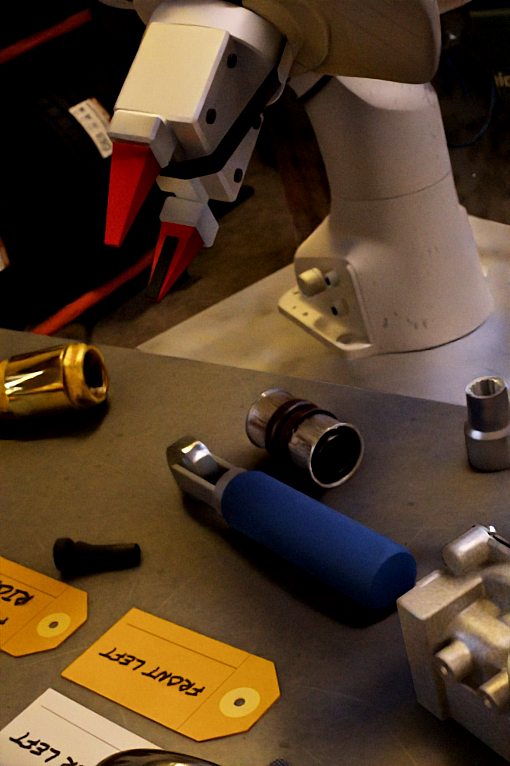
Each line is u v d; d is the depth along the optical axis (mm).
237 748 479
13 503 697
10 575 629
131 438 730
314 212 2530
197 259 3326
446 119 2211
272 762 448
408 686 486
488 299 1037
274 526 564
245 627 547
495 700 408
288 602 555
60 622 582
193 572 594
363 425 676
